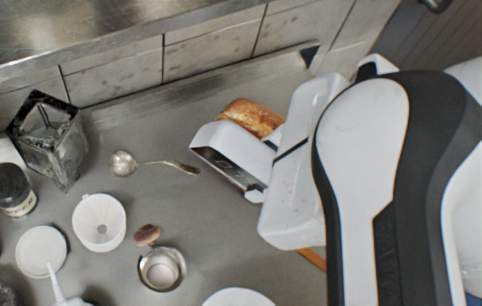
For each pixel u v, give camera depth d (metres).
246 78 1.001
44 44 0.415
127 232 0.910
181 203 0.925
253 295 0.617
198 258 0.870
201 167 0.957
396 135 0.259
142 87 0.969
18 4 0.443
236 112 0.912
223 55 0.948
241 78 0.995
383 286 0.231
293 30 0.939
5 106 0.896
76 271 0.886
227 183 0.934
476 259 0.280
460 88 0.261
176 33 0.845
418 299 0.217
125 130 1.020
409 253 0.228
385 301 0.227
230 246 0.874
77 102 0.951
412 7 0.992
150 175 0.962
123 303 0.848
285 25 0.917
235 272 0.851
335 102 0.309
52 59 0.419
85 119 0.966
